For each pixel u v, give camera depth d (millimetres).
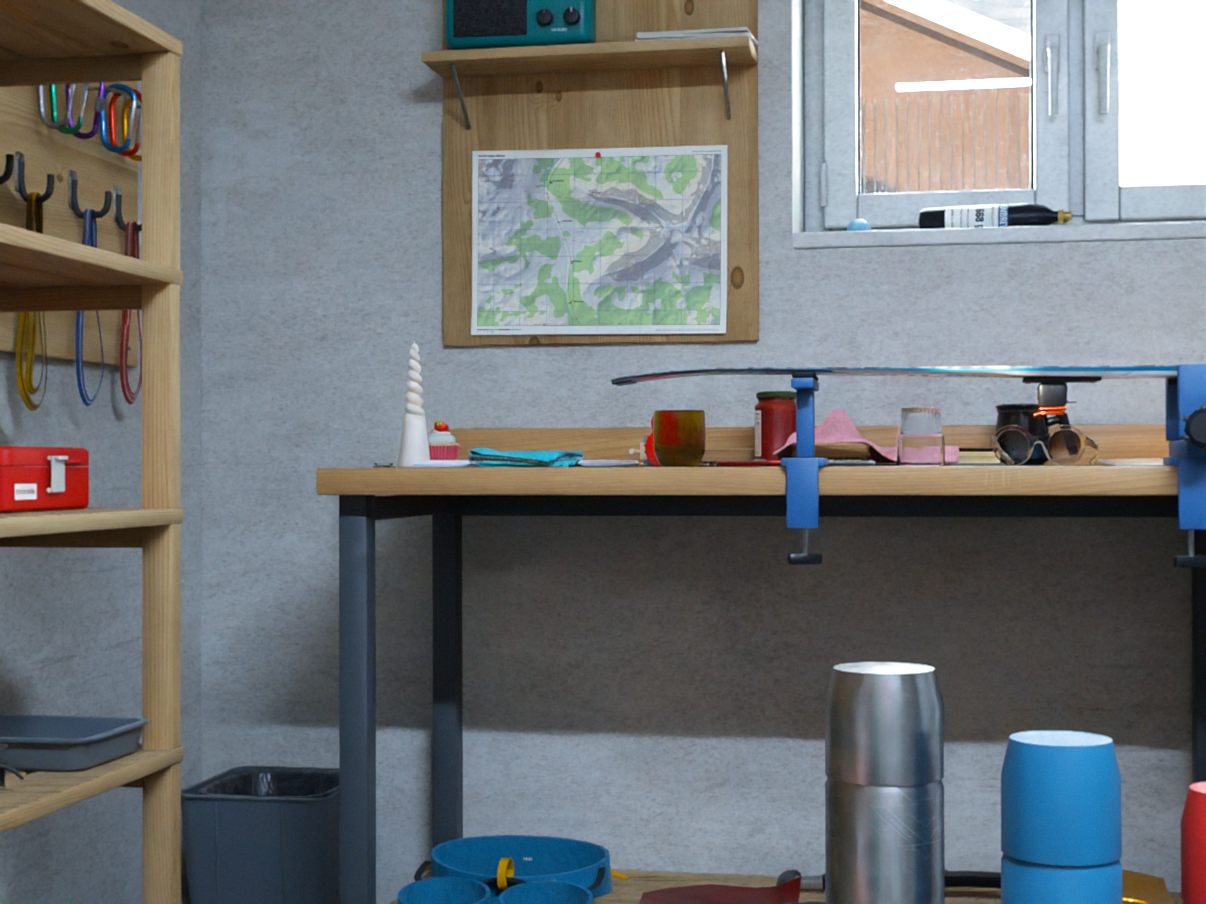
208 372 3212
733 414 3033
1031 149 3204
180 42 2173
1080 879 1135
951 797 2962
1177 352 2898
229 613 3203
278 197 3189
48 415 2655
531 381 3100
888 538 2984
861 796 1209
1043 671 2935
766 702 3021
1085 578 2923
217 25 3212
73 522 1898
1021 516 2871
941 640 2967
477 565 3117
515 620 3104
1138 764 2906
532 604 3098
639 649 3062
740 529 3030
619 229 3055
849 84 3230
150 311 2153
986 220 3041
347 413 3163
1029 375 2353
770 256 3023
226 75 3208
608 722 3072
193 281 3180
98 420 2815
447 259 3113
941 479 2359
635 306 3049
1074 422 2928
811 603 3007
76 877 2737
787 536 3015
